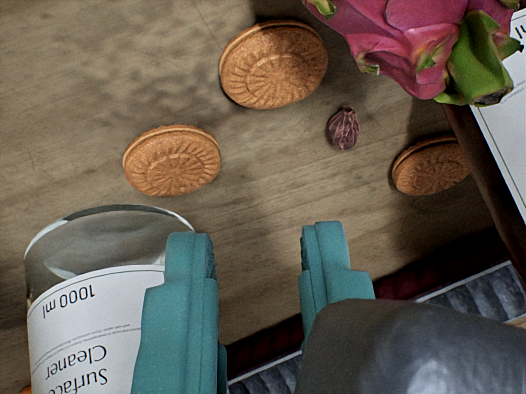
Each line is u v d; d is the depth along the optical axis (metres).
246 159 0.383
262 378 0.616
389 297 0.499
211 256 0.203
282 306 0.545
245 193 0.409
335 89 0.352
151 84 0.321
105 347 0.344
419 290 0.488
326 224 0.199
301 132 0.374
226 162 0.381
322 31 0.318
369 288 0.176
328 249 0.189
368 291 0.175
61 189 0.369
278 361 0.514
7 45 0.286
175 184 0.361
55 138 0.337
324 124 0.373
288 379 0.611
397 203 0.455
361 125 0.380
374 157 0.407
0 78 0.299
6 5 0.271
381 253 0.508
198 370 0.158
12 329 0.481
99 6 0.280
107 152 0.353
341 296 0.173
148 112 0.336
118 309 0.354
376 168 0.417
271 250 0.470
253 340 0.562
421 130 0.396
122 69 0.310
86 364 0.342
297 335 0.524
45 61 0.297
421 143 0.396
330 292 0.175
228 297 0.512
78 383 0.339
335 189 0.426
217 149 0.352
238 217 0.428
